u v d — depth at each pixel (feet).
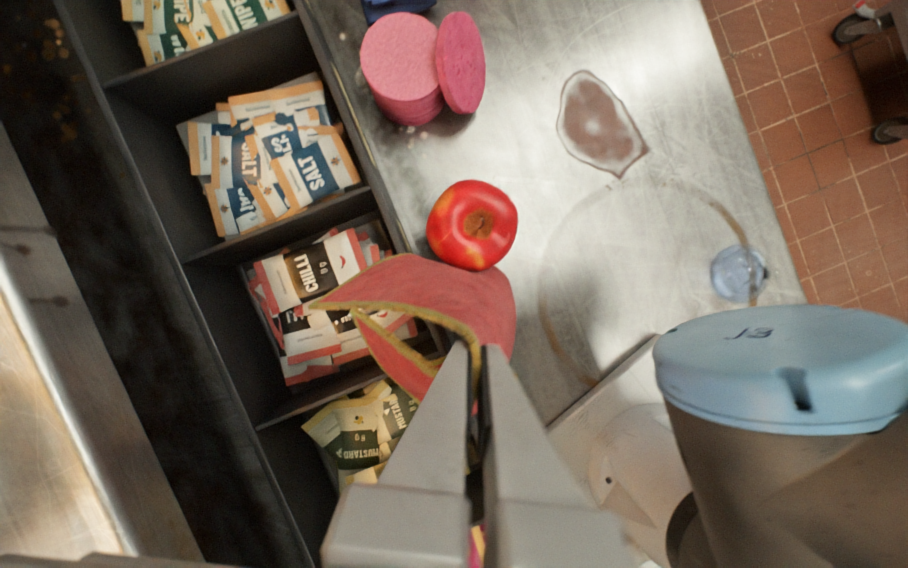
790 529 0.386
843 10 4.055
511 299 0.809
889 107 4.111
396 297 0.441
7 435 0.482
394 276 0.554
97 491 0.494
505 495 0.191
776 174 4.078
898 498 0.308
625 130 1.007
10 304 0.481
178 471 0.980
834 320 0.437
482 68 0.937
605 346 1.026
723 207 1.027
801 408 0.365
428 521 0.166
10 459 0.483
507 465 0.209
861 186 4.132
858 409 0.335
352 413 0.896
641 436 0.877
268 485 0.996
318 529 0.843
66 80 0.937
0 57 0.928
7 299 0.480
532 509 0.177
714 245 1.030
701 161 1.019
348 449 0.897
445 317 0.356
